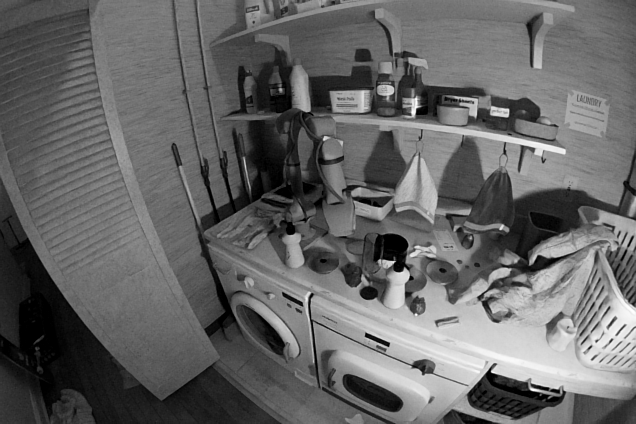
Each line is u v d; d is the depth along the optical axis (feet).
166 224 4.068
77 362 4.231
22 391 2.491
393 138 3.580
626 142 1.480
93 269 2.636
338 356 2.827
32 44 1.426
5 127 1.488
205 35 3.735
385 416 3.121
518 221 2.902
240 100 4.751
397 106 3.466
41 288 6.542
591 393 0.969
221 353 4.927
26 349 3.674
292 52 4.075
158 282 3.449
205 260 4.911
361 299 2.472
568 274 1.477
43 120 1.839
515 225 2.951
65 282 2.338
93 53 2.024
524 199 2.793
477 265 2.606
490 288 2.169
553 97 2.046
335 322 2.666
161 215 3.960
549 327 1.619
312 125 2.232
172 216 4.138
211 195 4.580
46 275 7.255
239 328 5.382
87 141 2.320
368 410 3.338
